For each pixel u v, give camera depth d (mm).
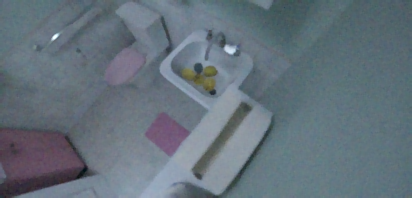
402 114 74
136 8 1046
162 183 347
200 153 296
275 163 207
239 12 589
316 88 236
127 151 1445
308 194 110
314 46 419
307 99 246
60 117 1332
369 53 142
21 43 749
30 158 881
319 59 306
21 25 700
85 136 1497
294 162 164
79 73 1275
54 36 862
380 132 83
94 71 1422
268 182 186
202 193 338
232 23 675
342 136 116
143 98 1631
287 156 189
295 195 123
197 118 1548
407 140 64
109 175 1363
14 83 824
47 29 840
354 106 123
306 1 375
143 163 1406
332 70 214
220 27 756
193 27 921
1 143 774
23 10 669
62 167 1064
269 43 628
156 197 335
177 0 653
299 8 407
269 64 747
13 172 707
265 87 964
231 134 321
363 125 101
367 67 133
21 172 750
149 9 1034
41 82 996
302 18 428
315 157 134
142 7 1046
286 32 518
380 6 166
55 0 782
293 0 399
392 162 65
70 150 1315
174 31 1142
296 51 558
